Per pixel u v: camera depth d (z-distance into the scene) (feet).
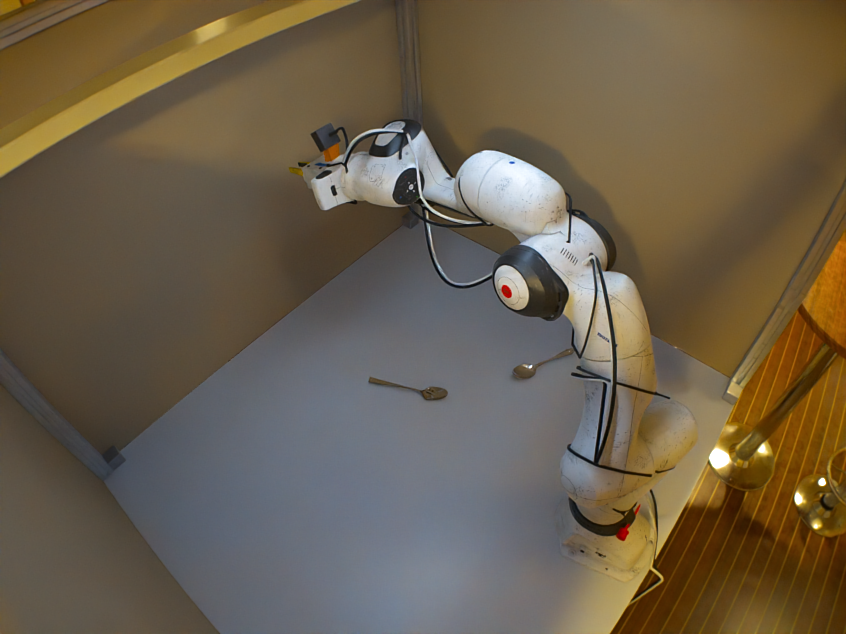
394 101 4.639
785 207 3.029
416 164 3.022
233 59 3.214
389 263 5.315
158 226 3.408
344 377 4.428
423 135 3.160
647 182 3.691
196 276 3.880
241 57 3.252
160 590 2.689
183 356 4.146
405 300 4.972
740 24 2.547
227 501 3.726
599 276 2.389
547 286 2.356
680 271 3.952
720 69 2.808
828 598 4.976
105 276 3.249
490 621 3.105
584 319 2.388
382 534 3.534
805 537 5.514
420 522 3.580
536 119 4.025
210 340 4.308
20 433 2.450
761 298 3.551
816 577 5.164
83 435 3.649
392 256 5.381
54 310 3.040
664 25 2.878
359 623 3.135
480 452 3.914
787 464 6.203
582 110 3.694
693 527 5.820
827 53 2.294
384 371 4.450
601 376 2.377
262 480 3.835
